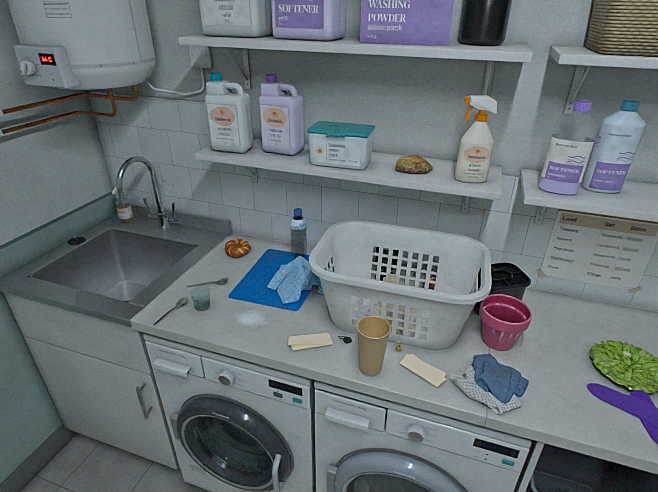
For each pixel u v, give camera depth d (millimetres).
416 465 1240
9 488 1755
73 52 1269
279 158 1430
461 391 1141
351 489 1400
